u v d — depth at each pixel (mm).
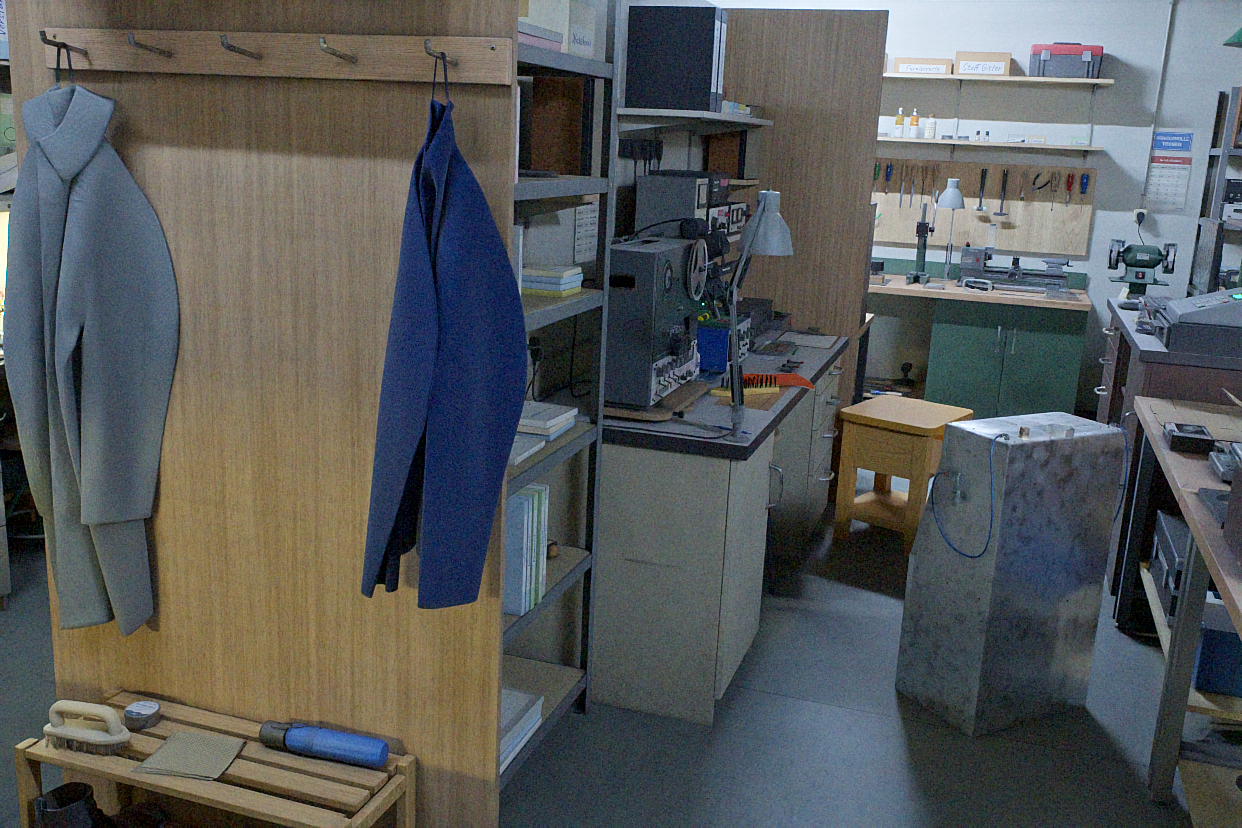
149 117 2027
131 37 1873
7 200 4029
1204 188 6469
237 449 2115
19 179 2004
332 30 1880
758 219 2907
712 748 3020
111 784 2339
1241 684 2885
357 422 2020
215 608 2209
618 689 3200
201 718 2229
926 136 6729
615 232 3903
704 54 3648
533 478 2591
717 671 3094
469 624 2033
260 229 2002
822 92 4806
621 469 3059
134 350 2114
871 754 3029
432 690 2087
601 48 3569
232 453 2120
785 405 3404
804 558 4442
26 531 4329
